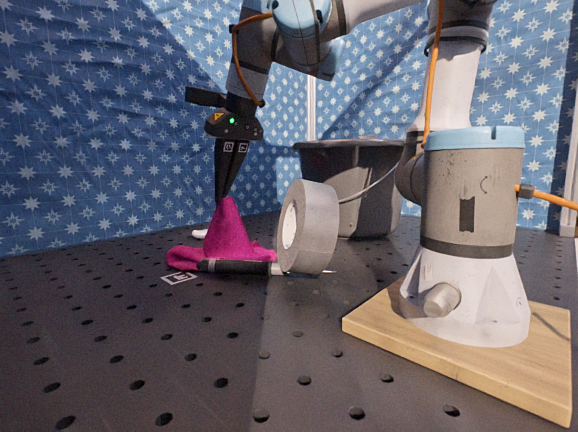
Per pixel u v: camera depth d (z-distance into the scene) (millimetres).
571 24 744
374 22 1081
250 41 426
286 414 227
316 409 231
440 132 297
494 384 239
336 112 1235
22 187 642
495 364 255
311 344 315
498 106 864
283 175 1233
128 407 235
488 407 231
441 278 299
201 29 908
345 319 334
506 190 277
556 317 331
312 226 397
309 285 469
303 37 319
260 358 304
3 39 600
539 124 808
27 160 644
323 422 220
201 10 903
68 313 387
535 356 265
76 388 256
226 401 240
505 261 289
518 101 832
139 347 313
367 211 708
